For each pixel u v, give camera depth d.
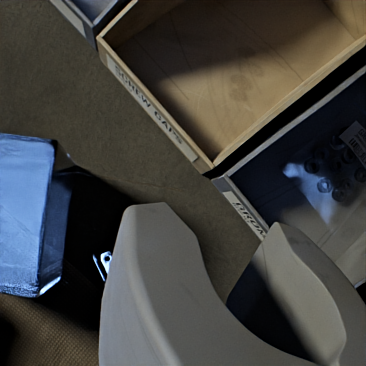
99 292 0.253
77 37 0.231
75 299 0.247
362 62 0.268
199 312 0.104
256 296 0.173
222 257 0.282
